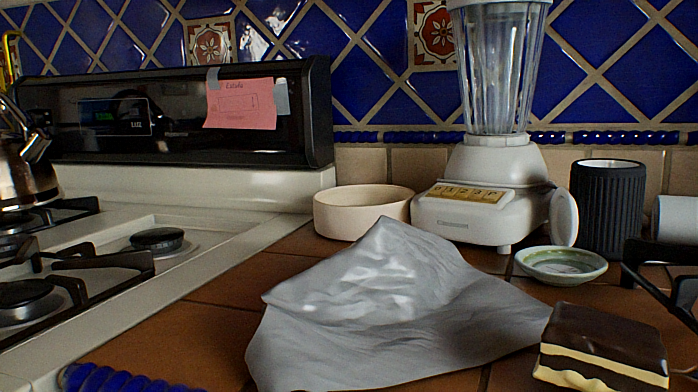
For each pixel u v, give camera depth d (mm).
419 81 891
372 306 465
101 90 1028
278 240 772
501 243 636
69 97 1065
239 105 912
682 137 758
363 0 896
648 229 725
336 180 995
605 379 316
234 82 906
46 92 1088
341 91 948
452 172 736
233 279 600
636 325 346
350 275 461
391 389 372
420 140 908
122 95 1010
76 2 1141
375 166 955
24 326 557
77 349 458
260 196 963
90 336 482
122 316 523
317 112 878
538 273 525
